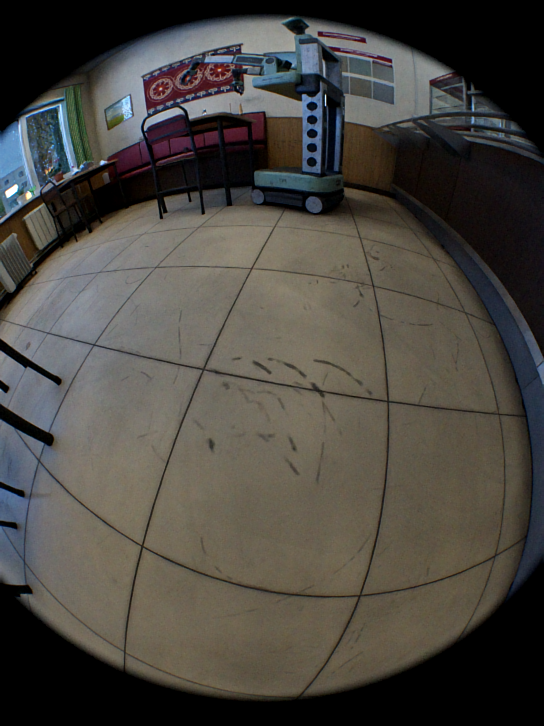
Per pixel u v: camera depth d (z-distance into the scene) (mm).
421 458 363
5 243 766
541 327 264
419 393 454
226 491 363
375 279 721
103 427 437
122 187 1796
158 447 415
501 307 522
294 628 170
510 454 295
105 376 526
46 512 269
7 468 304
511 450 300
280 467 388
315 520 322
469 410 405
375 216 1198
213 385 500
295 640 145
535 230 191
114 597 175
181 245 957
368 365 510
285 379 501
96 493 337
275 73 400
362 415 438
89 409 465
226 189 1211
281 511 337
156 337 598
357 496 340
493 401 403
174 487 365
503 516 197
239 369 522
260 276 738
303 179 978
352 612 179
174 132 749
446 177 659
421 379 475
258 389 489
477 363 485
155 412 463
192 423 447
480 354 504
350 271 749
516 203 233
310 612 195
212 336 586
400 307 631
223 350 557
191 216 1252
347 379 492
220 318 625
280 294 675
